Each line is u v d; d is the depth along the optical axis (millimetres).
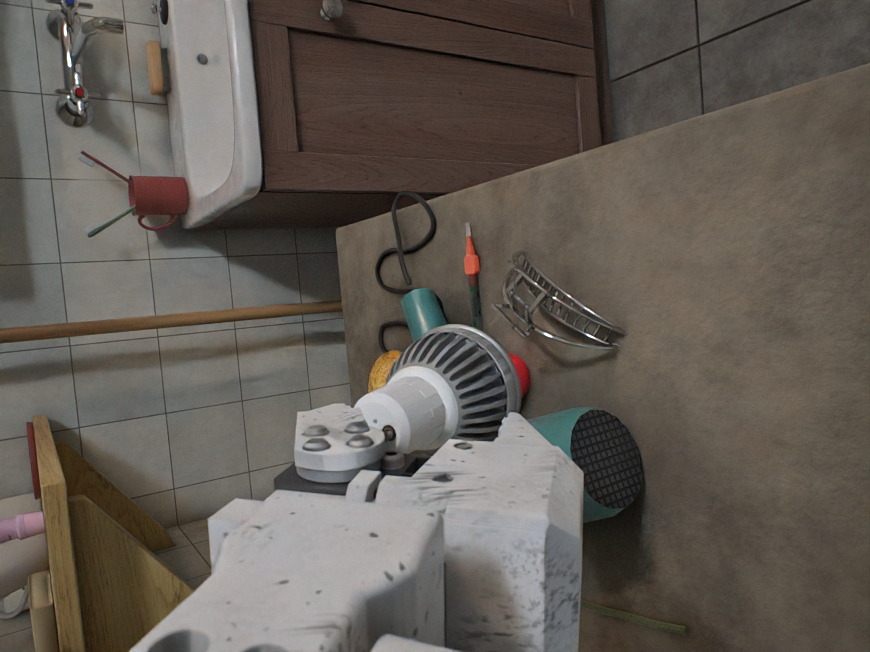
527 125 1165
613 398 408
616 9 1318
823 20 994
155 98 1208
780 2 1045
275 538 91
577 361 431
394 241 621
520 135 1155
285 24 903
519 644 117
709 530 358
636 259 382
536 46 1167
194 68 1133
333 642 69
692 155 344
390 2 997
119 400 1173
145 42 1198
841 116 281
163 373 1215
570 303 431
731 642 353
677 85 1218
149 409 1201
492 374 217
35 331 1002
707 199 339
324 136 944
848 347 288
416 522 95
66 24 1074
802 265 302
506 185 474
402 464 149
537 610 115
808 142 294
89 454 1146
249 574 82
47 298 1110
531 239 457
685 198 350
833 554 303
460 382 207
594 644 444
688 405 362
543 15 1176
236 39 853
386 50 1002
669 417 373
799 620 320
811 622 315
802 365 306
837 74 283
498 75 1127
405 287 612
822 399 300
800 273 303
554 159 1202
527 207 458
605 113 1341
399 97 1015
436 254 562
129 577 714
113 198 1167
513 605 116
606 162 394
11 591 791
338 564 84
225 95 1158
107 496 1062
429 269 574
